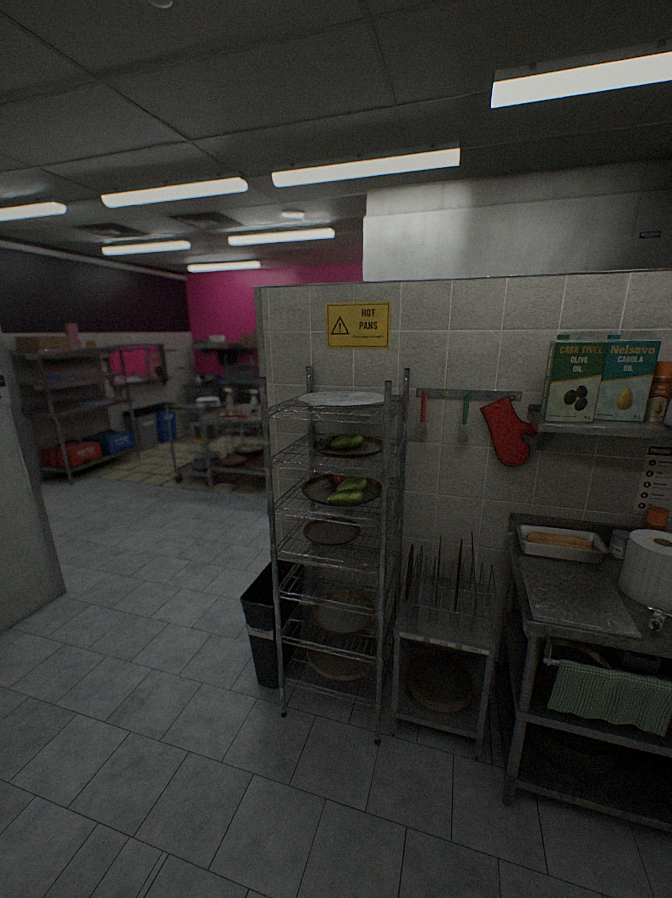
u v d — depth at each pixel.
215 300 7.212
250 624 1.953
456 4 1.335
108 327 5.791
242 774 1.675
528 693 1.375
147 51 1.548
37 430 4.927
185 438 4.927
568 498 1.717
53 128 2.123
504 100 1.721
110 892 1.324
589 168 2.644
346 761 1.722
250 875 1.363
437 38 1.490
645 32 1.467
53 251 4.898
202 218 3.802
